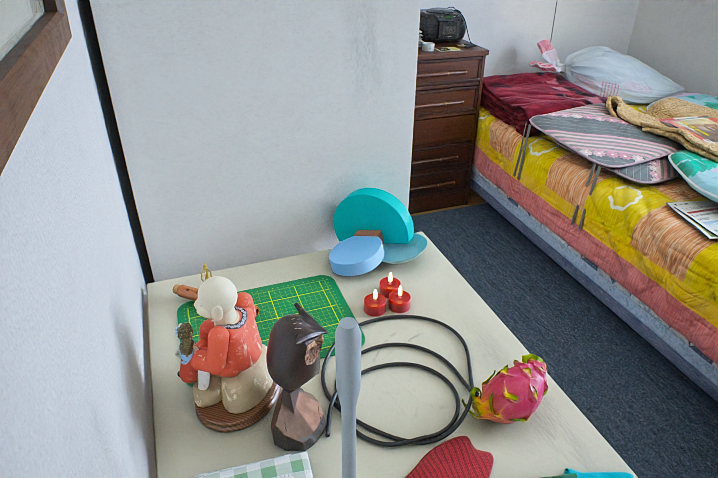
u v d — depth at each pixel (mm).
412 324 940
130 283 886
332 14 958
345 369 487
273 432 710
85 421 437
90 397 471
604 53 2735
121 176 1038
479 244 2547
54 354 389
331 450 720
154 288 1021
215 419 737
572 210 2077
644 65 2734
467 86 2525
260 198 1097
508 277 2321
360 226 1135
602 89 2684
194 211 1061
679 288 1654
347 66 1018
